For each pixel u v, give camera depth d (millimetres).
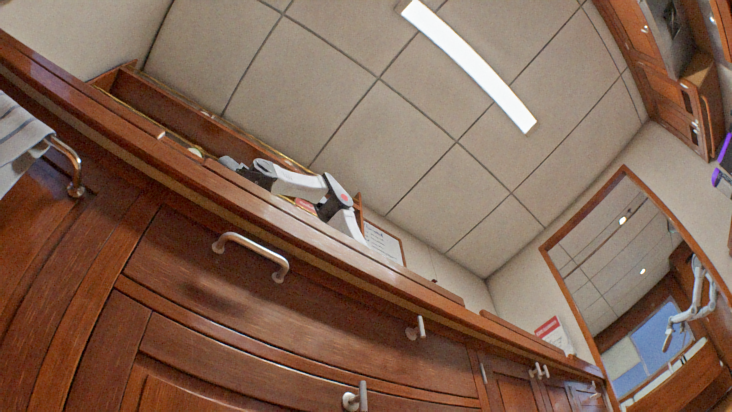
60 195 281
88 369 199
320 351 410
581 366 982
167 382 254
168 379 259
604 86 1418
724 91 667
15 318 161
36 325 179
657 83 1105
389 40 1348
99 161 354
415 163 1749
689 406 1325
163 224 377
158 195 400
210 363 300
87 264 265
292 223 491
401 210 1937
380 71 1440
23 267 198
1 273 169
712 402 1051
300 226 499
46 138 248
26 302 181
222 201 429
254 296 405
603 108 1506
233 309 369
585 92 1456
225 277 394
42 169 274
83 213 295
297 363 374
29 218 230
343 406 366
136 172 395
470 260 2225
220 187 438
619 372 2724
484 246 2148
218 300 363
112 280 278
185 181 407
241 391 301
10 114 203
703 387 1004
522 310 1932
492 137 1655
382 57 1398
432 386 490
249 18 1247
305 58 1389
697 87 736
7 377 120
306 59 1392
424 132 1638
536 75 1425
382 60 1407
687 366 1270
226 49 1327
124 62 1081
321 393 362
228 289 385
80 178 292
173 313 310
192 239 396
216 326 338
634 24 919
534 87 1467
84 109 332
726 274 720
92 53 779
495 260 2241
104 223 311
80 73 774
